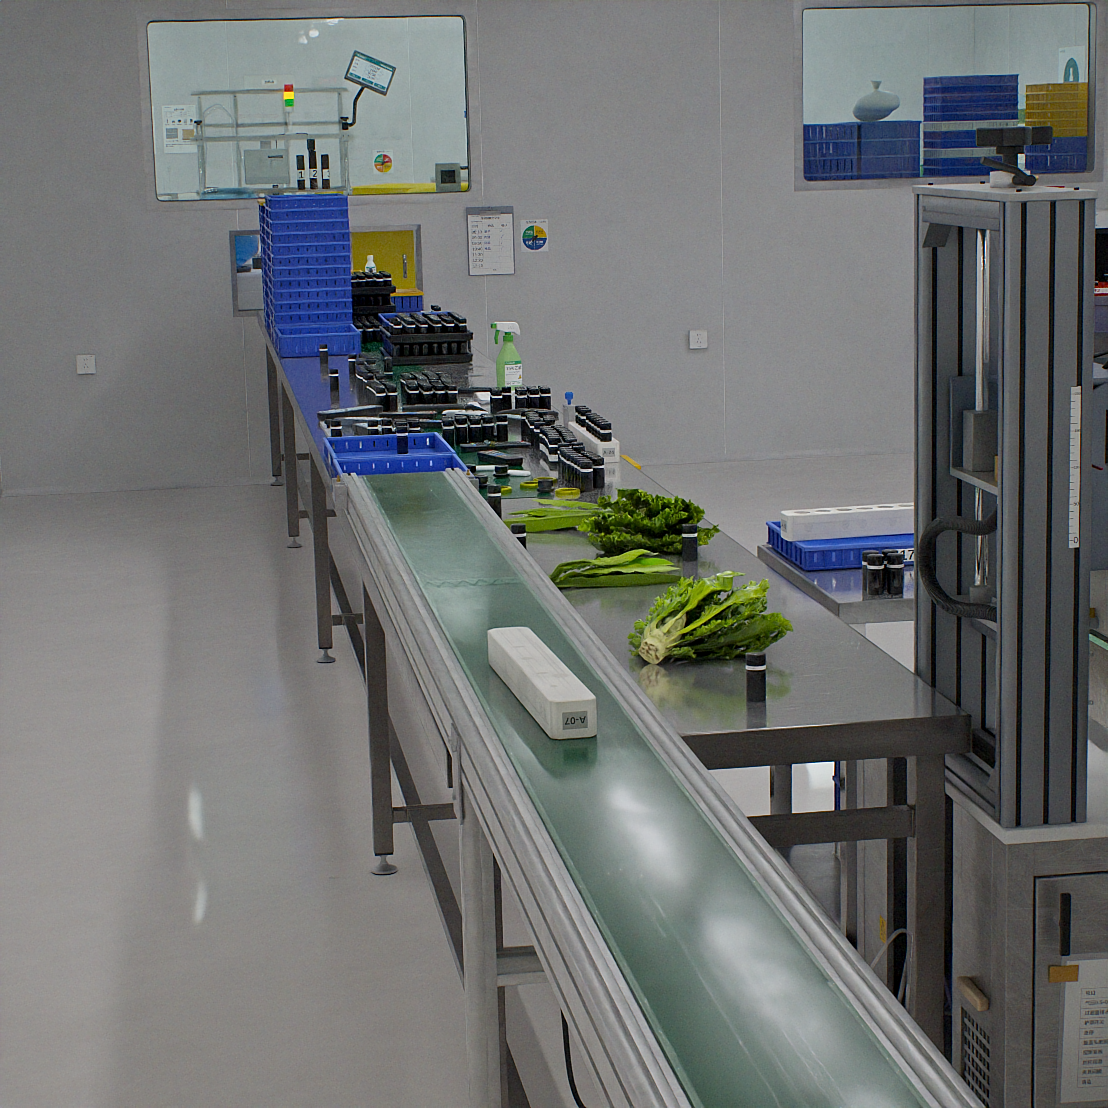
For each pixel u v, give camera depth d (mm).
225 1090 4169
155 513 10455
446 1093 4131
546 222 11247
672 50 11201
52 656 7658
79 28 10767
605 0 11111
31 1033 4457
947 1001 3967
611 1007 2078
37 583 8904
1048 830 3283
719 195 11357
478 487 5164
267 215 9436
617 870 2443
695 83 11245
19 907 5184
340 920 5044
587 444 6046
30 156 10832
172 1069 4269
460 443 6303
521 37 11081
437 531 4493
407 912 5084
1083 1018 3342
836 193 11443
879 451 11693
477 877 3124
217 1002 4590
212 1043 4385
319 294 9213
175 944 4923
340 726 6669
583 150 11219
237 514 10369
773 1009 2053
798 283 11492
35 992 4669
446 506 4782
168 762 6339
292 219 9143
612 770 2817
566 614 3700
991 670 3649
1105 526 3316
